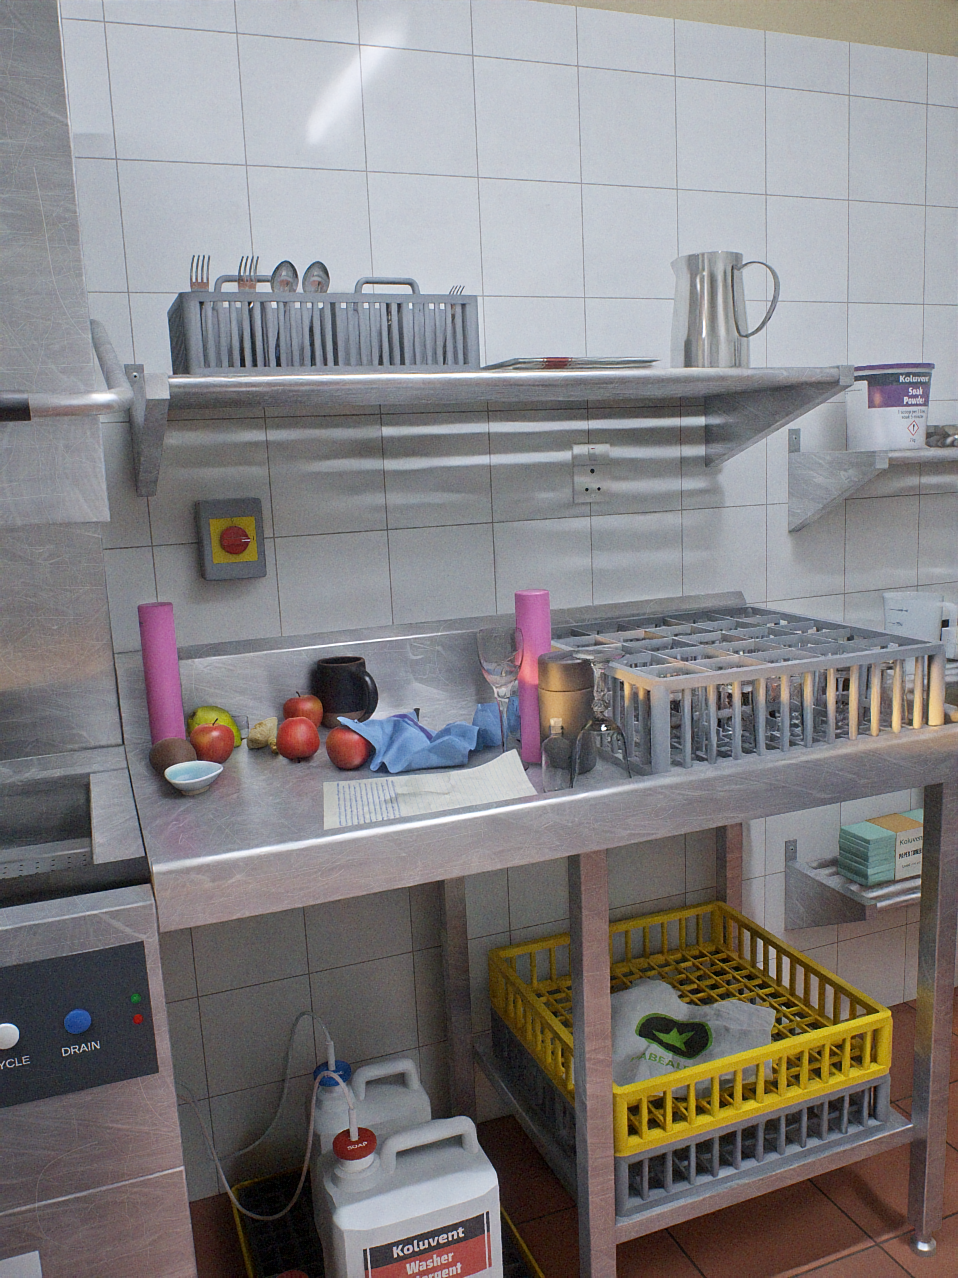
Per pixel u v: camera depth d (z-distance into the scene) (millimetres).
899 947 2483
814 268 2118
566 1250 1775
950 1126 2048
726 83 1987
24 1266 1120
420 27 1766
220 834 1297
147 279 1671
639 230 1967
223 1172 1945
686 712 1421
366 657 1868
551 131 1876
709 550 2127
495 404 1915
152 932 1118
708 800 1367
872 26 2086
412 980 2028
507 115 1843
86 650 1624
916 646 1553
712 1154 1573
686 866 2222
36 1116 1102
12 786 1596
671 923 2230
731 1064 1551
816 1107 1722
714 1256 1745
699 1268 1721
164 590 1753
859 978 2451
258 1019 1926
